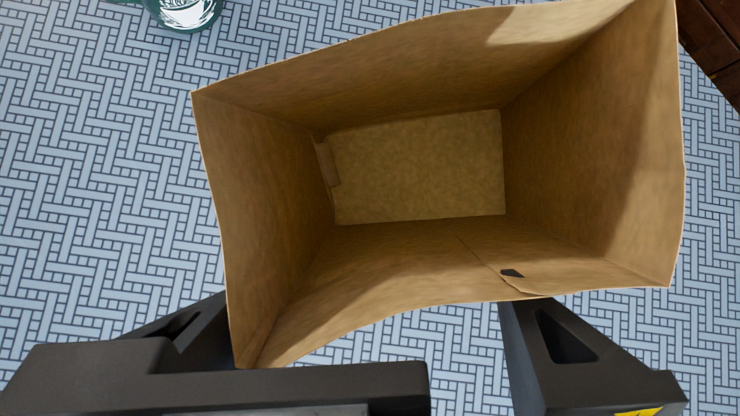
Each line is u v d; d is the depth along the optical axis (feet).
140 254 1.479
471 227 0.839
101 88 1.557
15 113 1.508
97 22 1.595
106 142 1.528
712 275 1.712
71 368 0.299
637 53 0.434
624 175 0.479
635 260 0.436
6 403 0.282
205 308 0.410
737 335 1.682
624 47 0.460
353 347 1.509
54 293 1.428
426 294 0.415
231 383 0.279
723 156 1.808
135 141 1.540
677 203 0.382
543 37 0.486
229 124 0.496
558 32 0.474
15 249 1.436
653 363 1.624
